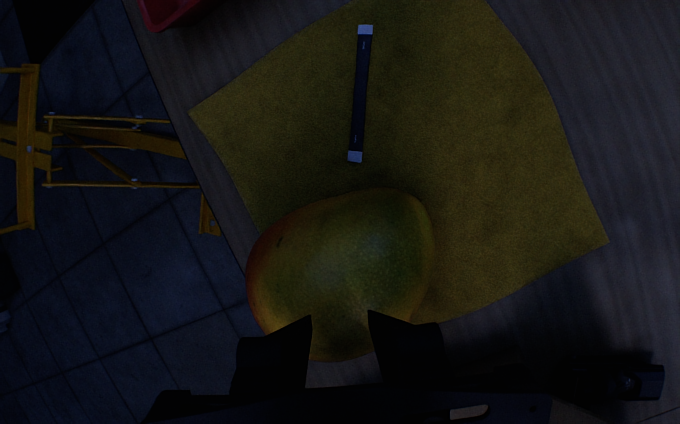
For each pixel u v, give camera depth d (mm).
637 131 283
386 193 296
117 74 1512
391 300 275
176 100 404
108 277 1758
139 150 1548
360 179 363
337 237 275
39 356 2154
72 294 1883
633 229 300
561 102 299
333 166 368
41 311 2027
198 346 1666
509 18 297
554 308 334
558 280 329
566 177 309
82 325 1910
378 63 336
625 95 280
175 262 1605
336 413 139
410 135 342
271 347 180
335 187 371
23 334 2169
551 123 304
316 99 359
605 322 322
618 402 330
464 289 354
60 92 1638
